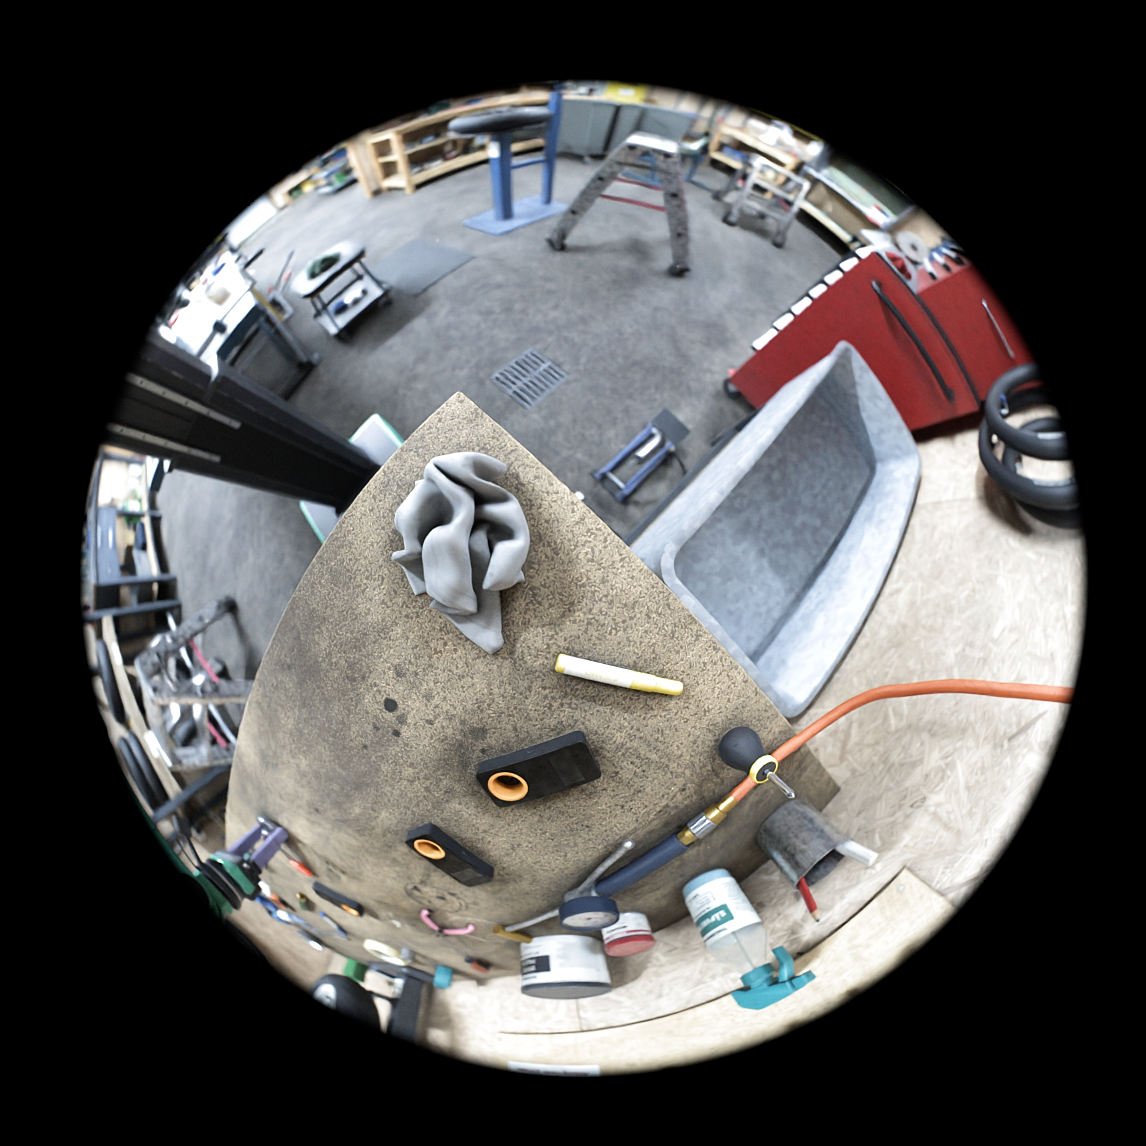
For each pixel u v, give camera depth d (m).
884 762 0.250
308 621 0.205
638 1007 0.120
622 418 1.102
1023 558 0.130
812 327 0.543
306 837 0.204
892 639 0.376
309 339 0.904
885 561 0.431
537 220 0.990
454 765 0.223
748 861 0.267
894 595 0.425
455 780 0.224
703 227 1.093
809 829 0.208
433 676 0.219
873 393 0.451
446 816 0.224
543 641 0.227
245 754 0.193
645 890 0.252
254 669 0.961
